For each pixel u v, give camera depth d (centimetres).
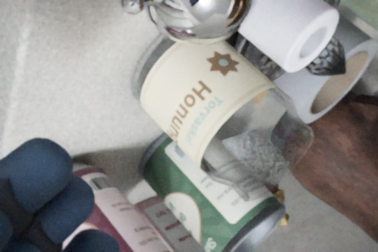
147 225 33.3
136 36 30.3
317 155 56.6
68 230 13.0
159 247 31.8
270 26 28.2
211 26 22.9
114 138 37.0
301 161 58.3
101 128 34.8
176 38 24.1
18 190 11.2
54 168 11.6
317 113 50.7
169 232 47.0
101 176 34.4
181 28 23.1
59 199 12.8
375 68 66.2
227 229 38.0
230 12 22.7
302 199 71.9
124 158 40.3
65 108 30.5
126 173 42.4
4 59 26.3
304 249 64.9
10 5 24.5
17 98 27.1
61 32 25.8
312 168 57.4
